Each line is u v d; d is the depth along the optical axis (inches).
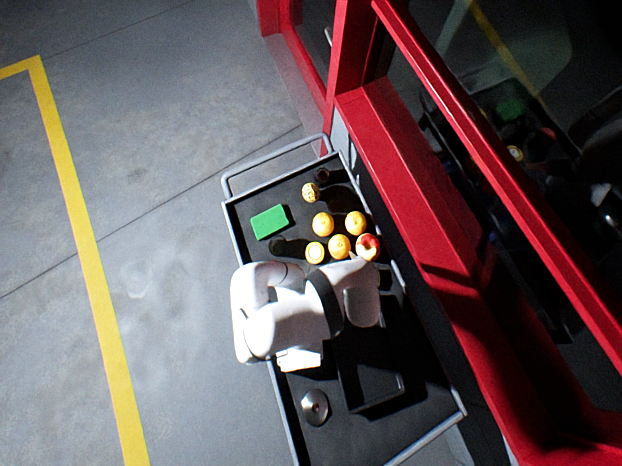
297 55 106.85
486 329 51.21
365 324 38.52
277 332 34.60
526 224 36.75
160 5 120.77
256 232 57.24
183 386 75.58
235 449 71.79
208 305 81.67
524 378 49.08
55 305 81.46
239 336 36.95
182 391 75.25
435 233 56.52
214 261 85.58
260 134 100.31
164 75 108.29
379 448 47.30
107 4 120.30
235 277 39.63
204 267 84.99
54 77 107.10
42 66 108.70
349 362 50.73
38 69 108.20
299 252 56.75
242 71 109.65
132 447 71.78
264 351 34.53
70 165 95.24
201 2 121.90
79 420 73.40
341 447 47.21
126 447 71.78
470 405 56.38
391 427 48.16
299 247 57.07
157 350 78.06
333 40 58.12
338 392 49.45
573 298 34.45
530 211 37.34
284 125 101.75
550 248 35.83
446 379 50.01
